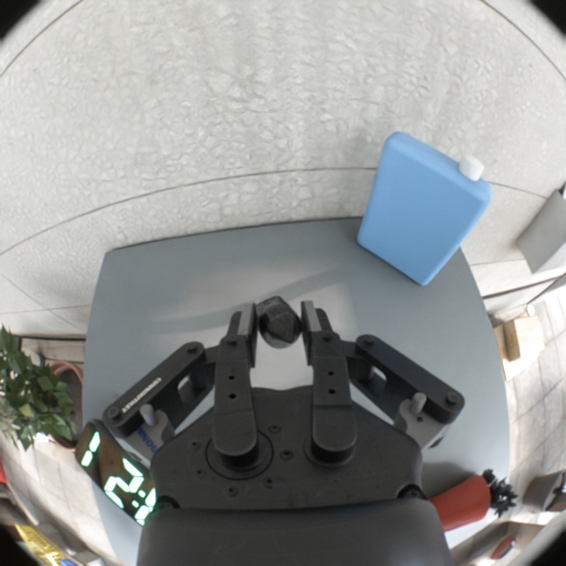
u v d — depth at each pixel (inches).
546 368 29.68
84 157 6.02
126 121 5.51
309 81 5.50
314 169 8.73
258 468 2.12
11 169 4.44
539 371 29.86
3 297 12.46
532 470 18.36
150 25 2.88
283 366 7.88
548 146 5.57
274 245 10.18
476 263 16.74
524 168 7.51
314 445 2.17
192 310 8.91
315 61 4.89
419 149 5.39
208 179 8.62
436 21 2.81
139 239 10.66
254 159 7.97
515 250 15.37
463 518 3.14
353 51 4.52
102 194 7.78
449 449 5.99
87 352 8.00
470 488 3.97
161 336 8.42
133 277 9.67
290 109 6.36
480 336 7.93
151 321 8.71
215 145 7.21
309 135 7.29
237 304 8.99
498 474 4.80
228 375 3.24
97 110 4.70
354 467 2.06
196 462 2.12
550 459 17.23
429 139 7.24
